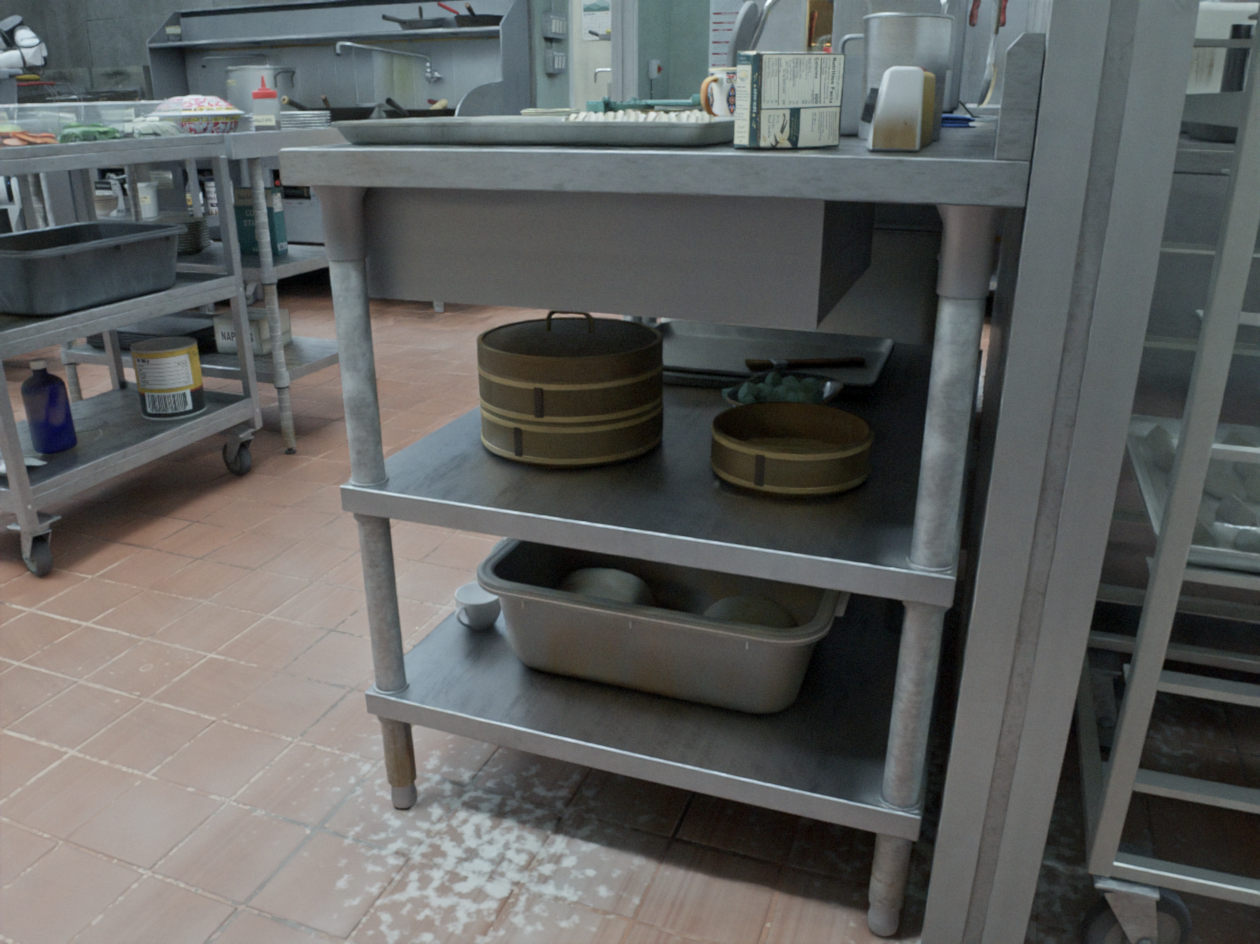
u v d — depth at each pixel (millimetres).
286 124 2710
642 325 1375
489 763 1490
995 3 1969
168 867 1274
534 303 1090
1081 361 824
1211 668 1722
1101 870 1032
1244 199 780
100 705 1623
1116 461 838
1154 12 717
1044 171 781
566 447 1241
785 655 1198
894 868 1121
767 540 1053
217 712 1609
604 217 1028
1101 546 868
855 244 1198
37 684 1678
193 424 2358
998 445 870
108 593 1999
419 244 1115
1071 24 739
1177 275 1338
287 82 5015
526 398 1228
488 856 1301
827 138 953
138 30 5793
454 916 1204
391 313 4626
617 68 6407
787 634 1160
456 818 1371
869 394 1570
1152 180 756
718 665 1234
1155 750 1502
